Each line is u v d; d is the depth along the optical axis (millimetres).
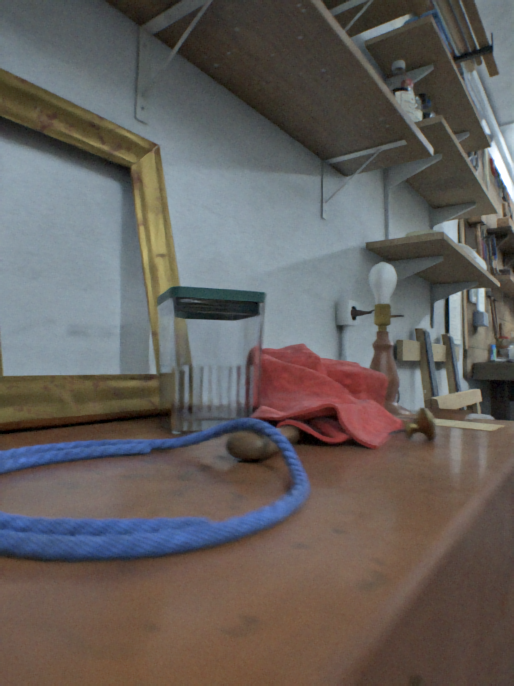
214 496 241
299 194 1065
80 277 608
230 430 343
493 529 344
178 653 109
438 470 304
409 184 1668
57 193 581
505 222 2811
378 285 917
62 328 586
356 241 1318
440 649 224
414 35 1306
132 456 337
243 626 121
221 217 841
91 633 116
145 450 341
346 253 1263
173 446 357
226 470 299
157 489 252
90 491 245
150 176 659
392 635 133
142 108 687
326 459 337
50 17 572
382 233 1482
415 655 191
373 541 181
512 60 2545
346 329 1212
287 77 814
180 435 436
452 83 1533
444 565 179
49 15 570
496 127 3191
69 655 107
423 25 1264
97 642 112
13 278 536
